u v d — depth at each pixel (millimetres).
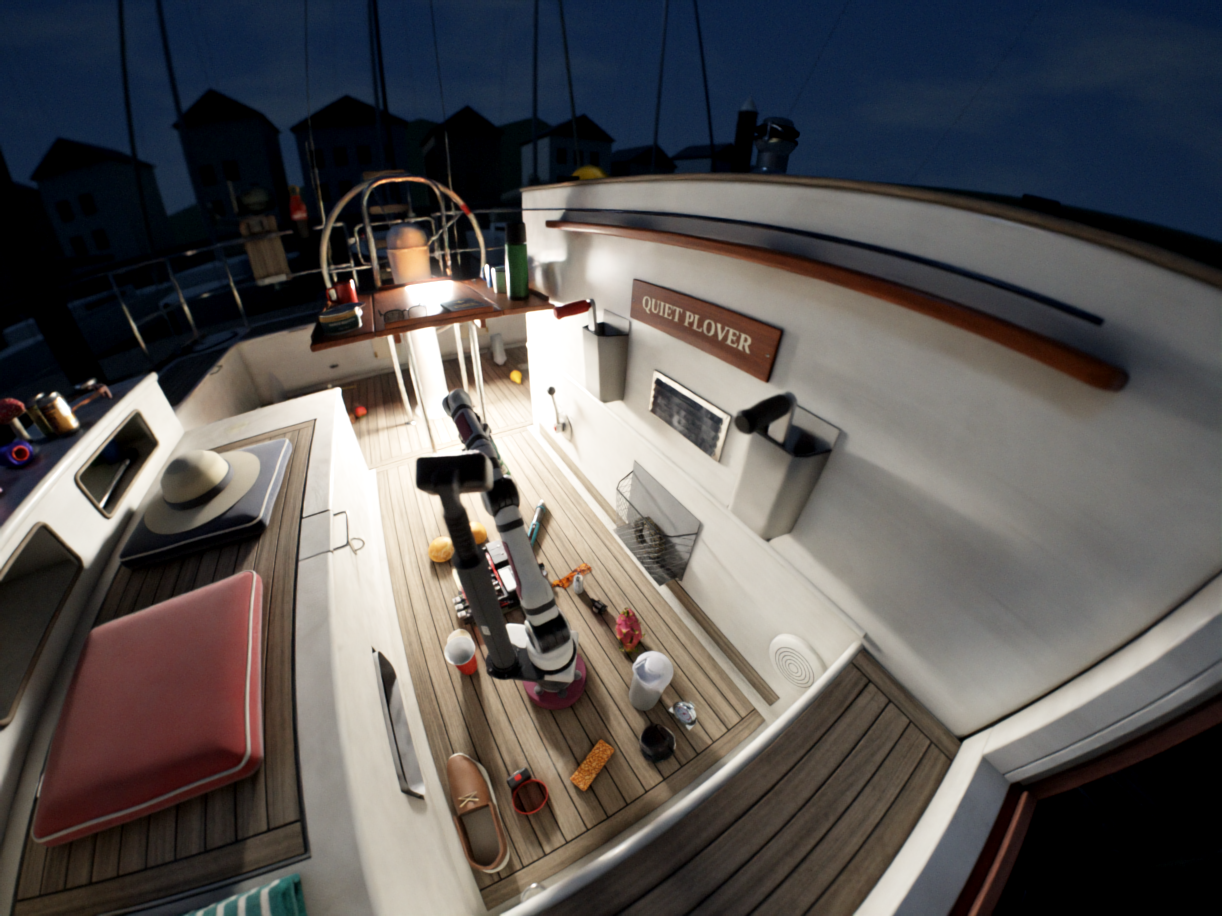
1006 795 306
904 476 458
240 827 301
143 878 213
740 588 851
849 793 390
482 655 959
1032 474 312
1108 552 249
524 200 1244
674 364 834
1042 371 280
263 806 329
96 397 667
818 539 621
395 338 1030
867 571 545
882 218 376
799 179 442
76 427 574
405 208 2329
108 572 547
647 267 804
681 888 318
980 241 293
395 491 1469
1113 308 206
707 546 923
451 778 670
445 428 1875
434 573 1164
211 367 1525
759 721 835
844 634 611
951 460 395
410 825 492
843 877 310
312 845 310
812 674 682
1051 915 657
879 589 531
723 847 353
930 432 411
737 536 814
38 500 410
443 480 436
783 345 576
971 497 381
